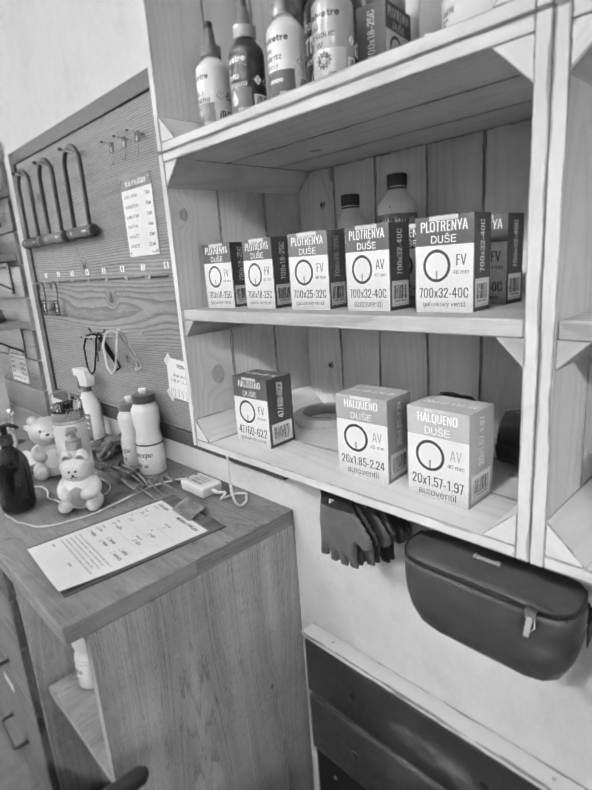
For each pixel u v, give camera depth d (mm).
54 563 986
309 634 1148
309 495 1099
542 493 445
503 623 683
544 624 641
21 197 1759
